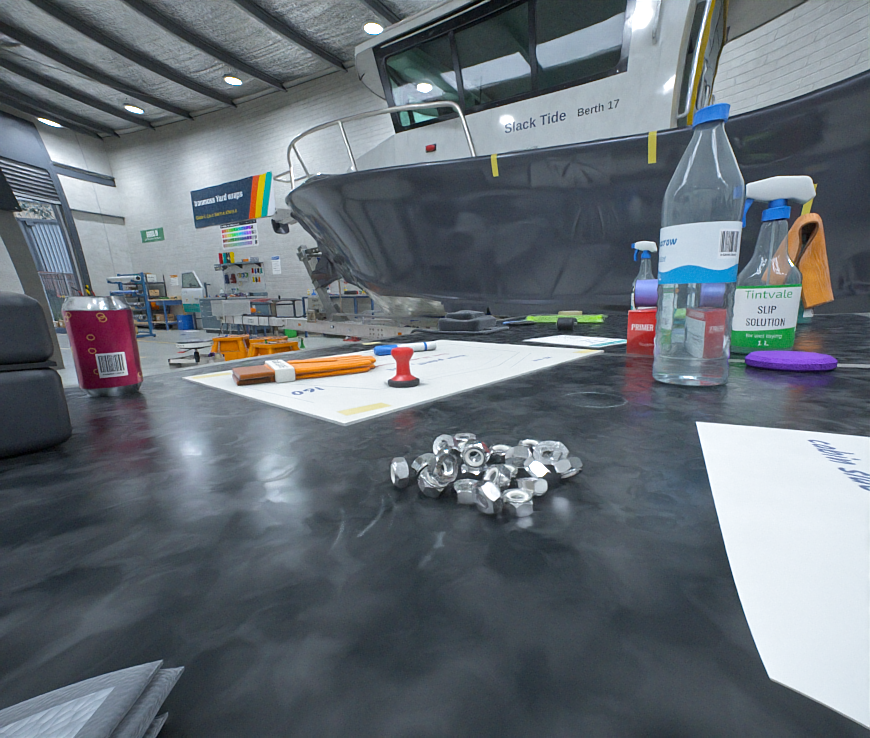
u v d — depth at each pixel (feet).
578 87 10.518
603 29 13.271
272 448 1.260
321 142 31.222
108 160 46.171
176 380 2.322
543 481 0.900
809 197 2.449
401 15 24.033
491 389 1.910
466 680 0.497
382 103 28.058
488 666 0.515
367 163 14.752
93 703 0.420
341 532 0.810
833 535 0.773
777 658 0.533
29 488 1.066
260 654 0.543
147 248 45.801
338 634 0.569
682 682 0.495
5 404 1.239
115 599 0.660
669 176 9.286
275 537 0.800
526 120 11.277
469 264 12.370
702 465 1.061
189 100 35.276
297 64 29.008
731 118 8.480
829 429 1.298
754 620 0.580
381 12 23.473
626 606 0.604
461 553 0.735
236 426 1.481
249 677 0.513
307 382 2.124
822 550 0.730
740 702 0.483
